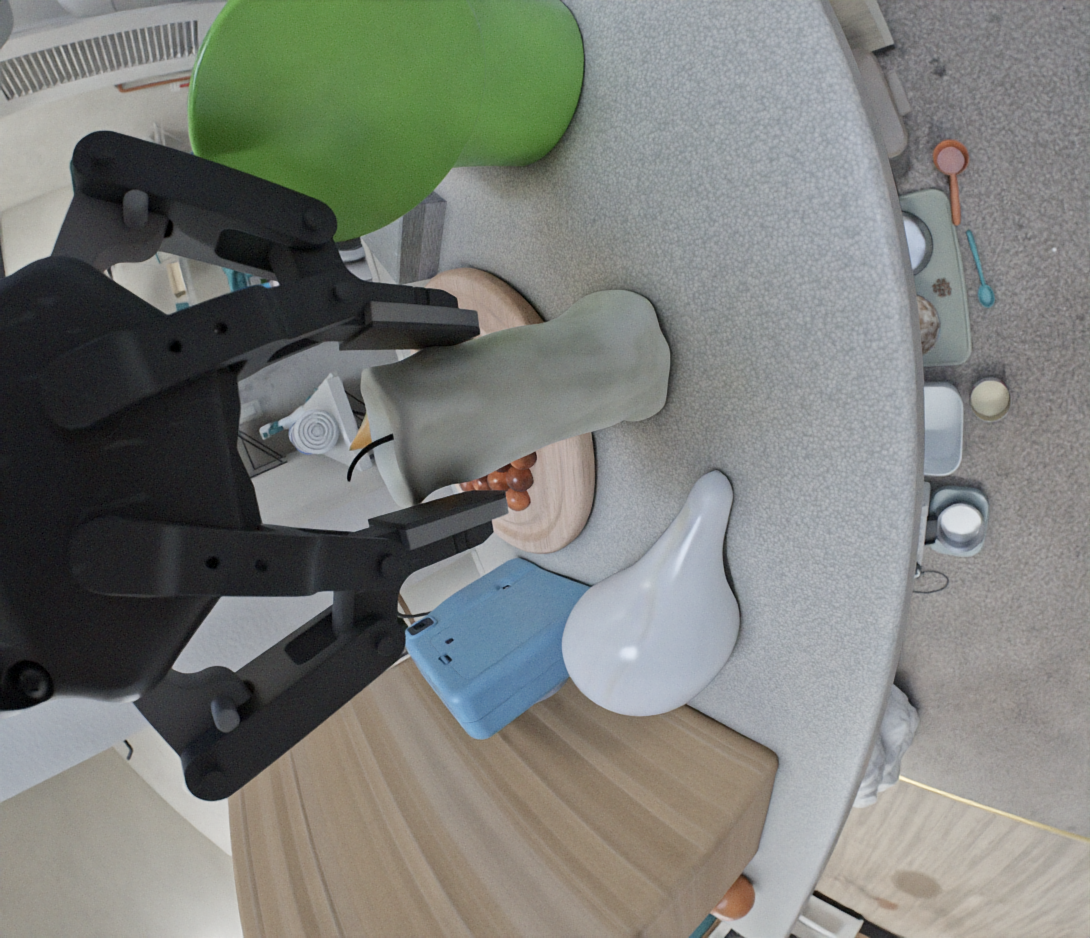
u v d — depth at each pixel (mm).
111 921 465
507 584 325
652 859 161
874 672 133
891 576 118
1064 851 463
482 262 232
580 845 178
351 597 89
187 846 1049
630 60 111
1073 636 506
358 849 189
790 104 85
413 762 253
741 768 195
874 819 1131
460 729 277
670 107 112
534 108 128
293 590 69
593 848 175
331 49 65
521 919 143
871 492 116
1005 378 550
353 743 276
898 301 90
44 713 189
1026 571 595
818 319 110
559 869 167
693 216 127
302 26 57
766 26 76
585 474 221
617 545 243
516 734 264
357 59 72
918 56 406
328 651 80
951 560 750
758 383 136
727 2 78
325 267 85
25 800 480
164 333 53
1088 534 463
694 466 175
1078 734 483
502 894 158
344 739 281
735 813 172
